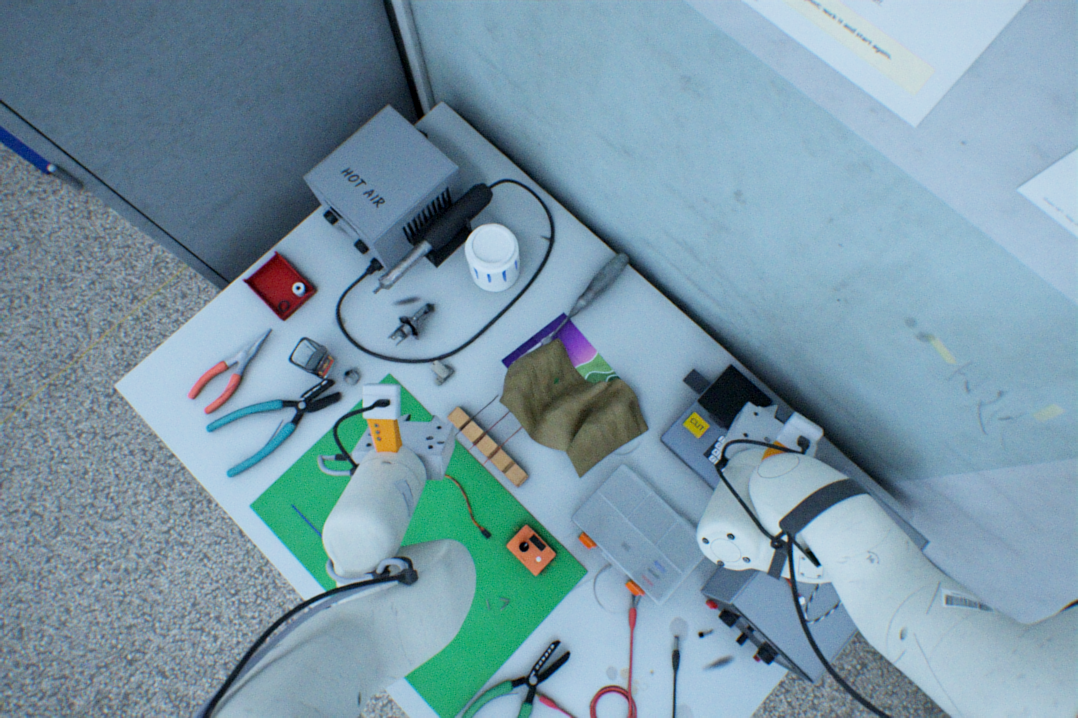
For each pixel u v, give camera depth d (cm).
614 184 94.3
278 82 97.4
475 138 111.9
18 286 185.9
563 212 108.6
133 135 85.6
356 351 103.1
